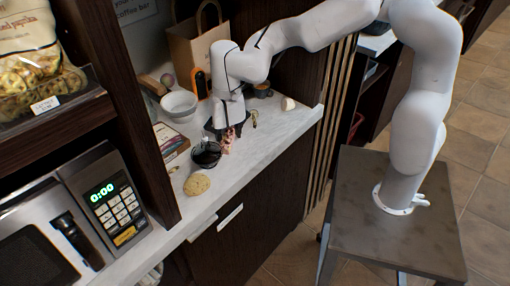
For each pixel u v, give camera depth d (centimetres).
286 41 81.1
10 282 55.2
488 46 300.2
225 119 90.9
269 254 149.3
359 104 189.4
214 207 86.2
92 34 43.9
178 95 108.3
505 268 156.5
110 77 48.7
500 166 200.0
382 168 110.9
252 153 96.4
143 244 76.3
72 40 49.2
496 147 211.3
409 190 91.1
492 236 167.5
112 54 47.3
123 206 65.4
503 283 151.8
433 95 69.9
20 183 52.6
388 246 90.9
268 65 76.9
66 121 47.8
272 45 82.5
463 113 235.3
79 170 54.6
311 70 101.7
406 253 89.5
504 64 278.7
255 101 114.4
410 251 89.9
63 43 52.8
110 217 64.8
